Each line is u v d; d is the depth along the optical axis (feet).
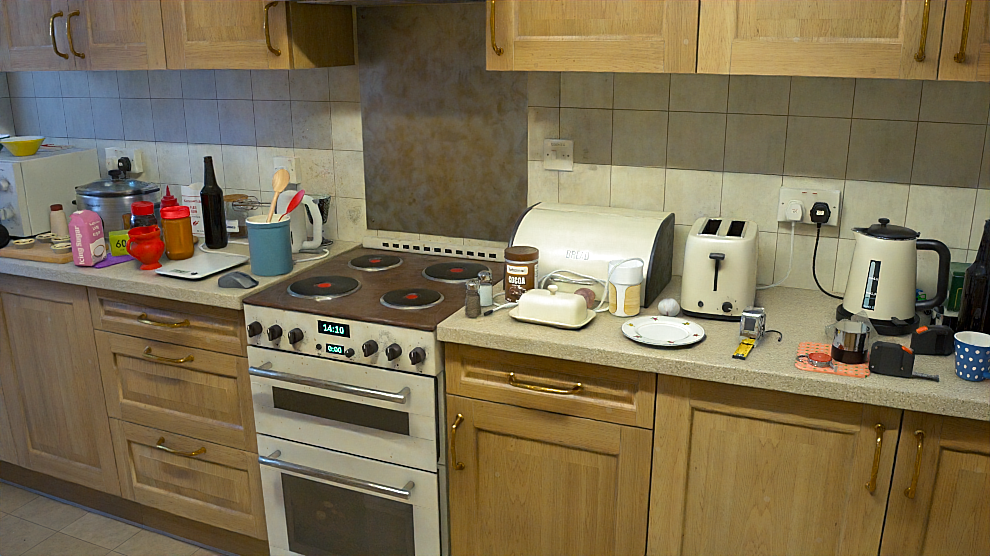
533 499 6.311
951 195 6.256
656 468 5.814
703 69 5.738
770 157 6.724
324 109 8.298
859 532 5.347
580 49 6.045
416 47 7.695
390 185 8.221
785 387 5.172
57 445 8.568
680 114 6.919
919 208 6.375
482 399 6.265
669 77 6.870
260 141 8.725
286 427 6.973
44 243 8.374
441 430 6.508
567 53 6.092
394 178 8.181
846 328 5.266
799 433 5.347
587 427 5.945
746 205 6.909
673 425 5.670
